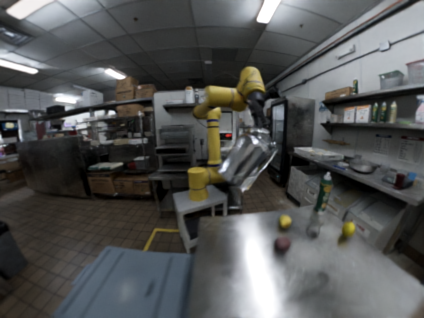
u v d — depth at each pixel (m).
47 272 0.596
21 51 0.925
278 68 3.129
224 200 1.167
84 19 1.000
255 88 0.463
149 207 1.966
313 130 2.398
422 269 0.464
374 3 0.700
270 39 1.937
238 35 1.896
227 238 0.492
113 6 0.975
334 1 0.896
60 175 1.765
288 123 2.316
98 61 2.085
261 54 2.504
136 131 4.307
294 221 0.563
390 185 0.684
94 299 0.323
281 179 2.580
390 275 0.202
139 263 0.564
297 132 2.370
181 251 1.198
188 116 2.122
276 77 3.734
